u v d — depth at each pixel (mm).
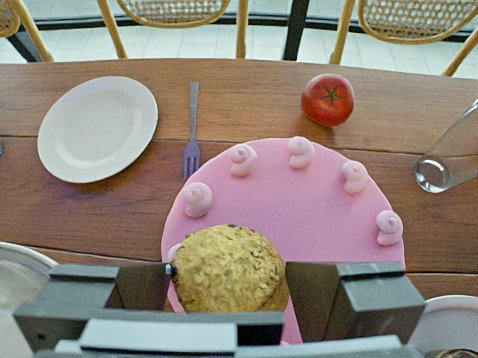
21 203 318
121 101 366
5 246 199
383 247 206
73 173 314
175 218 221
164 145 345
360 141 341
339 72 389
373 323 80
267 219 218
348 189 220
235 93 375
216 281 159
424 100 367
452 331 244
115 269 92
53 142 336
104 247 295
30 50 1082
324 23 919
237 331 72
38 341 75
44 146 331
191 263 164
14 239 300
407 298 80
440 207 303
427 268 276
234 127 352
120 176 329
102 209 313
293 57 1059
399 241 208
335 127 350
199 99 372
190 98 369
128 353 64
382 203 221
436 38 651
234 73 390
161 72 395
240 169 225
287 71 390
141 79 391
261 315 74
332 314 96
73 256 291
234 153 226
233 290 158
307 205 221
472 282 268
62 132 348
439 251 283
